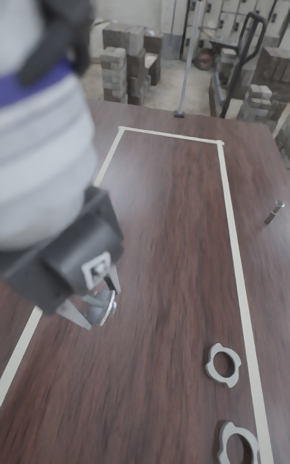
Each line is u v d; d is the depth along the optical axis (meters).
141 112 1.241
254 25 1.512
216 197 0.837
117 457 0.381
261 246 0.706
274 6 4.396
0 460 0.366
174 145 1.049
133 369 0.464
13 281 0.109
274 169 0.995
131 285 0.582
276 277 0.638
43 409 0.411
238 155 1.043
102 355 0.475
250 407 0.441
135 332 0.510
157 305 0.555
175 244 0.680
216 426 0.418
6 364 0.450
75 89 0.090
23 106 0.068
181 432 0.408
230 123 1.254
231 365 0.485
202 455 0.392
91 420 0.408
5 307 0.519
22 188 0.078
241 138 1.153
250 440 0.398
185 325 0.530
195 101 3.552
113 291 0.227
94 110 1.205
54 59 0.067
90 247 0.124
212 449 0.398
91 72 3.971
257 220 0.779
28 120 0.071
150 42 3.450
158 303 0.558
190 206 0.793
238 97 3.752
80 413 0.413
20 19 0.062
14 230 0.088
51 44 0.065
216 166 0.969
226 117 3.271
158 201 0.795
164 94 3.622
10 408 0.408
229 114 3.349
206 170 0.943
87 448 0.384
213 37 4.281
